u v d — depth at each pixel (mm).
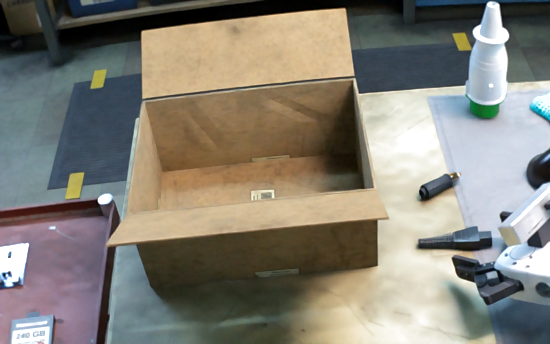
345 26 998
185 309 915
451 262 931
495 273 913
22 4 3048
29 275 1172
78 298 1133
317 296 913
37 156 2580
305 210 788
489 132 1086
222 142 1044
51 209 1255
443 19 2955
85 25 3159
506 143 1067
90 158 2539
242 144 1049
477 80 1060
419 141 1084
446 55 2776
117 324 907
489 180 1020
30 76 2933
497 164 1039
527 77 2665
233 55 995
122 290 942
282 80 984
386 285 916
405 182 1030
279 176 1051
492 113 1102
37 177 2504
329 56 989
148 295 934
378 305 897
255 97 991
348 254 917
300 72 986
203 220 791
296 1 3122
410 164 1053
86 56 2984
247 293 924
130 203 859
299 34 998
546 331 849
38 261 1191
